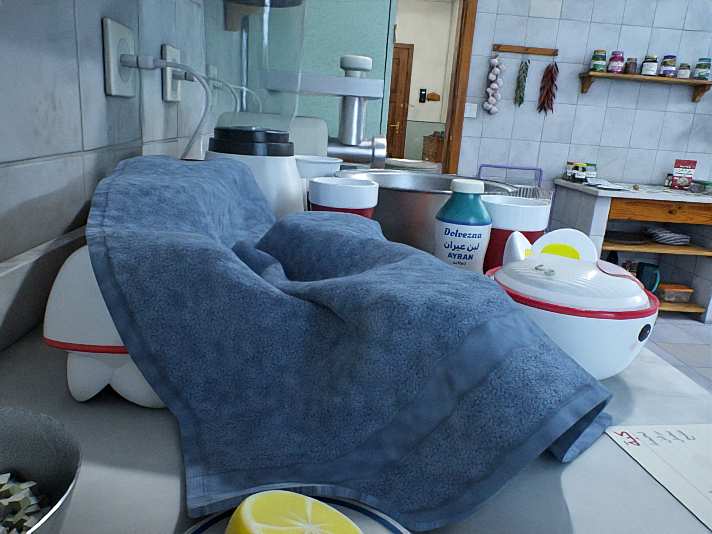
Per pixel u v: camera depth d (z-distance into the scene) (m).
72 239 0.542
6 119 0.454
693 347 3.060
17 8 0.462
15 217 0.475
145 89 0.800
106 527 0.261
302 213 0.499
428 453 0.289
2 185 0.453
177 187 0.493
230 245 0.549
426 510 0.272
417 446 0.293
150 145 0.836
